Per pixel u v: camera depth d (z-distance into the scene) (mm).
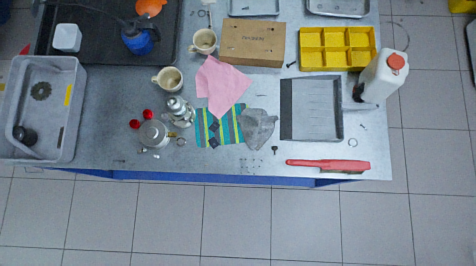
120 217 1785
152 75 1041
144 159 970
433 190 1780
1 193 1836
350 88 1012
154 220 1776
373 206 1766
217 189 1811
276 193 1797
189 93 1021
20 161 890
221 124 991
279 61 985
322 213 1763
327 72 1027
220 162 962
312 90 1009
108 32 1081
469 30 1951
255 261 1709
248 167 956
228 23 1014
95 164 970
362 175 942
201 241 1744
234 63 1030
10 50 2072
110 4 1109
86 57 1059
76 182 1841
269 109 1001
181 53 1058
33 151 920
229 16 1089
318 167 951
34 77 1045
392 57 833
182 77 974
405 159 1829
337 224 1747
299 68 1029
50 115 1010
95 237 1761
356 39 1050
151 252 1734
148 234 1758
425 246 1707
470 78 1941
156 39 1014
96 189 1828
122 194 1817
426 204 1762
